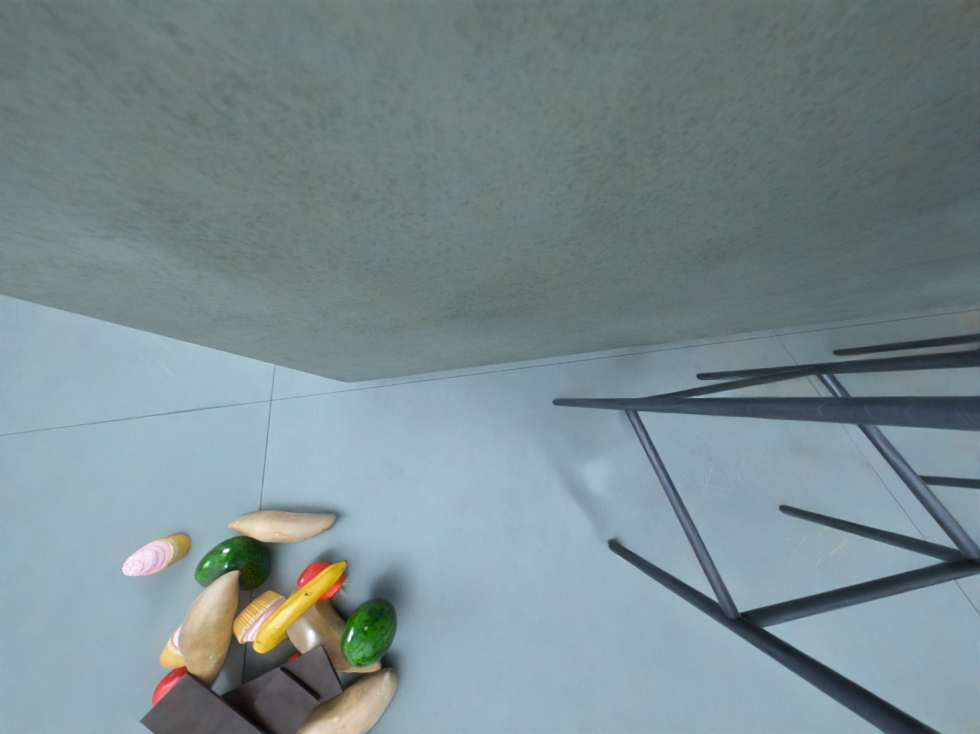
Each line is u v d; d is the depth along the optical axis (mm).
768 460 504
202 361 589
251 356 326
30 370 582
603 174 135
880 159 150
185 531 463
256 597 427
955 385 560
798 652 205
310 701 336
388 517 470
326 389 562
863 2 84
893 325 617
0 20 66
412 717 374
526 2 75
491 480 492
